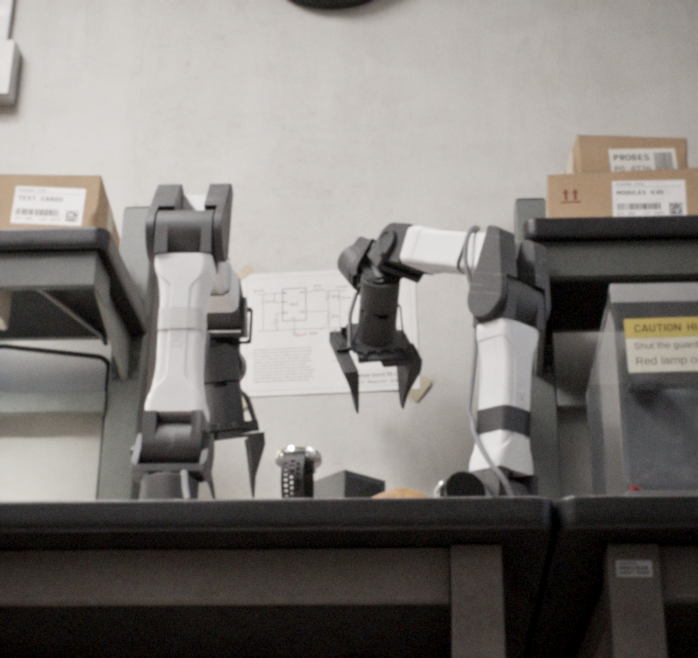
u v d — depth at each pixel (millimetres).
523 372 1810
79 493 2205
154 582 1430
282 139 2450
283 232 2374
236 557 1435
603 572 1436
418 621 1725
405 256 2008
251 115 2474
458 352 2264
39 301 2132
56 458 2232
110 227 2174
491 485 1744
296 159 2431
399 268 2076
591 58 2479
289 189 2408
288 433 2225
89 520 1394
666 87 2445
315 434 2222
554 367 2181
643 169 2069
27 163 2461
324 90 2486
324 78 2496
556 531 1391
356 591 1413
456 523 1371
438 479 2179
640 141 2089
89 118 2492
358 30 2534
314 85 2492
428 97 2467
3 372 2299
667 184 2029
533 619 1716
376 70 2497
